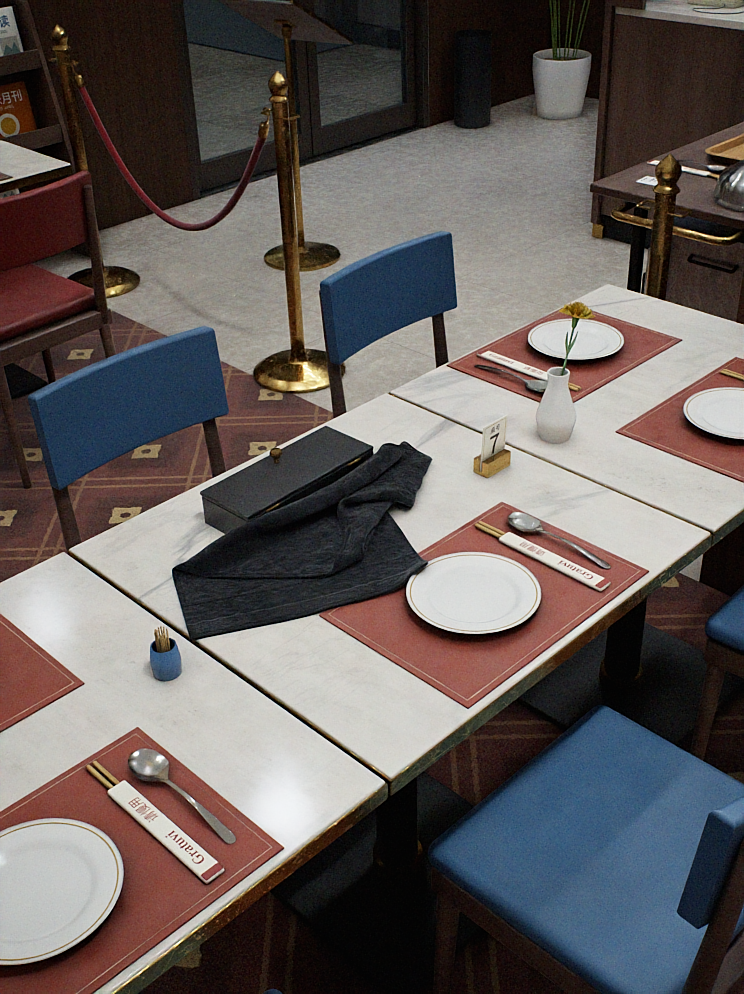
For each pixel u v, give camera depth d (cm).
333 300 250.4
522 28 679.6
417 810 230.9
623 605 167.0
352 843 224.5
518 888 159.7
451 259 274.7
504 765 243.0
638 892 158.4
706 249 326.7
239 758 142.9
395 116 641.2
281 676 155.3
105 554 180.6
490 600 165.7
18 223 309.0
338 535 181.4
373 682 153.7
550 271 469.2
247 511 178.8
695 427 206.9
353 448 193.9
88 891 125.4
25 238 312.5
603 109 470.8
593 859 163.4
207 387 234.8
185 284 470.9
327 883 216.7
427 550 178.0
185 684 154.7
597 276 463.2
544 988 199.2
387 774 139.9
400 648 158.8
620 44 455.9
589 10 672.8
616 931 153.4
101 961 119.0
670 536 179.5
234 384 394.5
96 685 155.1
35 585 174.4
